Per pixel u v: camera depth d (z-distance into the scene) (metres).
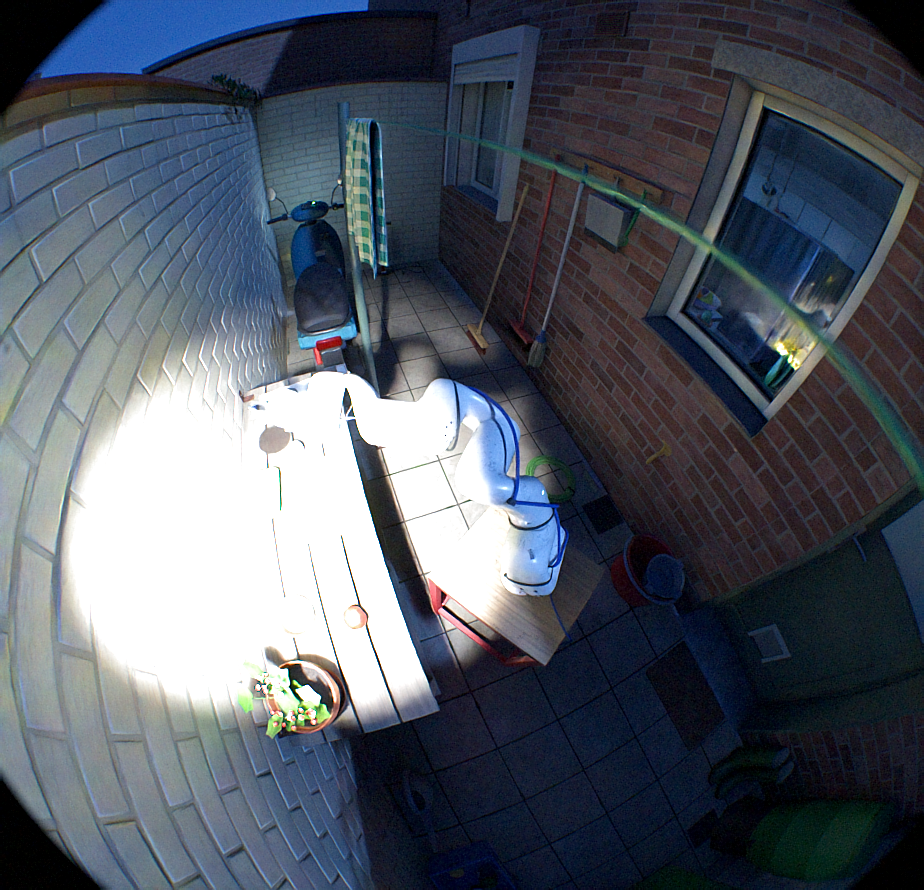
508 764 1.126
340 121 0.725
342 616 0.822
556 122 1.318
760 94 0.492
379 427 0.567
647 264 1.254
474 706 1.289
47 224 0.158
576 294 1.764
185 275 0.761
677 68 0.620
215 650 0.522
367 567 0.912
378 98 1.977
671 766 1.076
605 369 1.746
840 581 0.843
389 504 1.852
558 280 1.752
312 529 0.952
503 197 1.911
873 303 0.473
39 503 0.193
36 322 0.190
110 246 0.362
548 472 2.069
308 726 0.548
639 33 0.613
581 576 1.001
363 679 0.731
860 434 0.619
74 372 0.295
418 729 1.201
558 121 1.303
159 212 0.551
